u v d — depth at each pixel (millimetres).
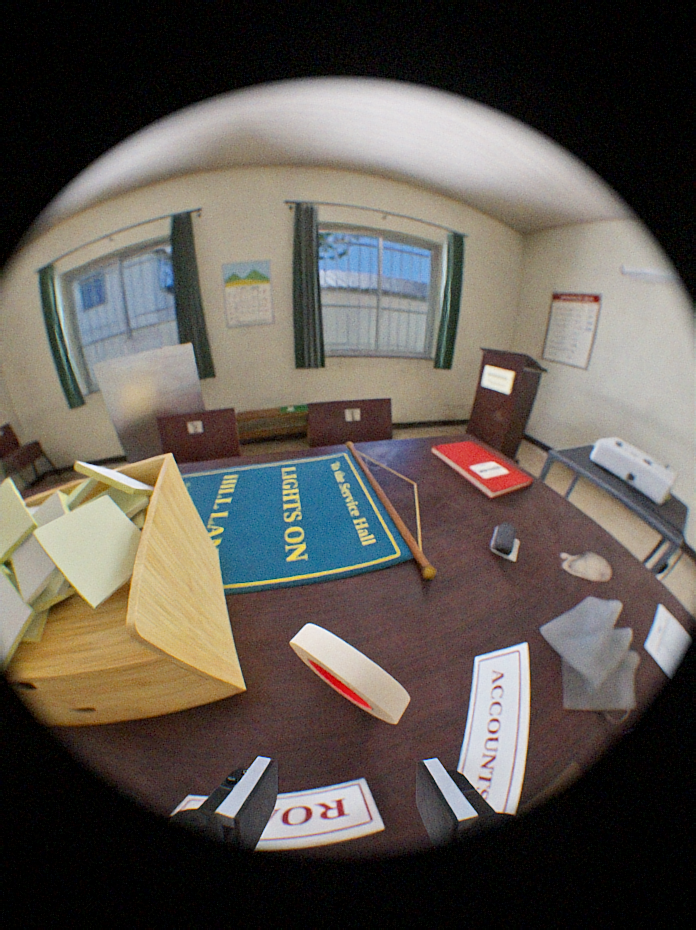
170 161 699
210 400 2193
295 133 735
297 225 1441
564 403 2045
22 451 1274
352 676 131
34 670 52
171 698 133
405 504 493
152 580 123
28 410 1451
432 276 2069
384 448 740
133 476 238
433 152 861
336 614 286
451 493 524
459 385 2785
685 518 257
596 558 305
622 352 1214
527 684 132
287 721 168
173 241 1193
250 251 1543
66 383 1450
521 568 324
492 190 1146
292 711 178
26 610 69
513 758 82
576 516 417
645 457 406
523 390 1667
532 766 85
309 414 956
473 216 1599
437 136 670
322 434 994
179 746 121
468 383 2798
